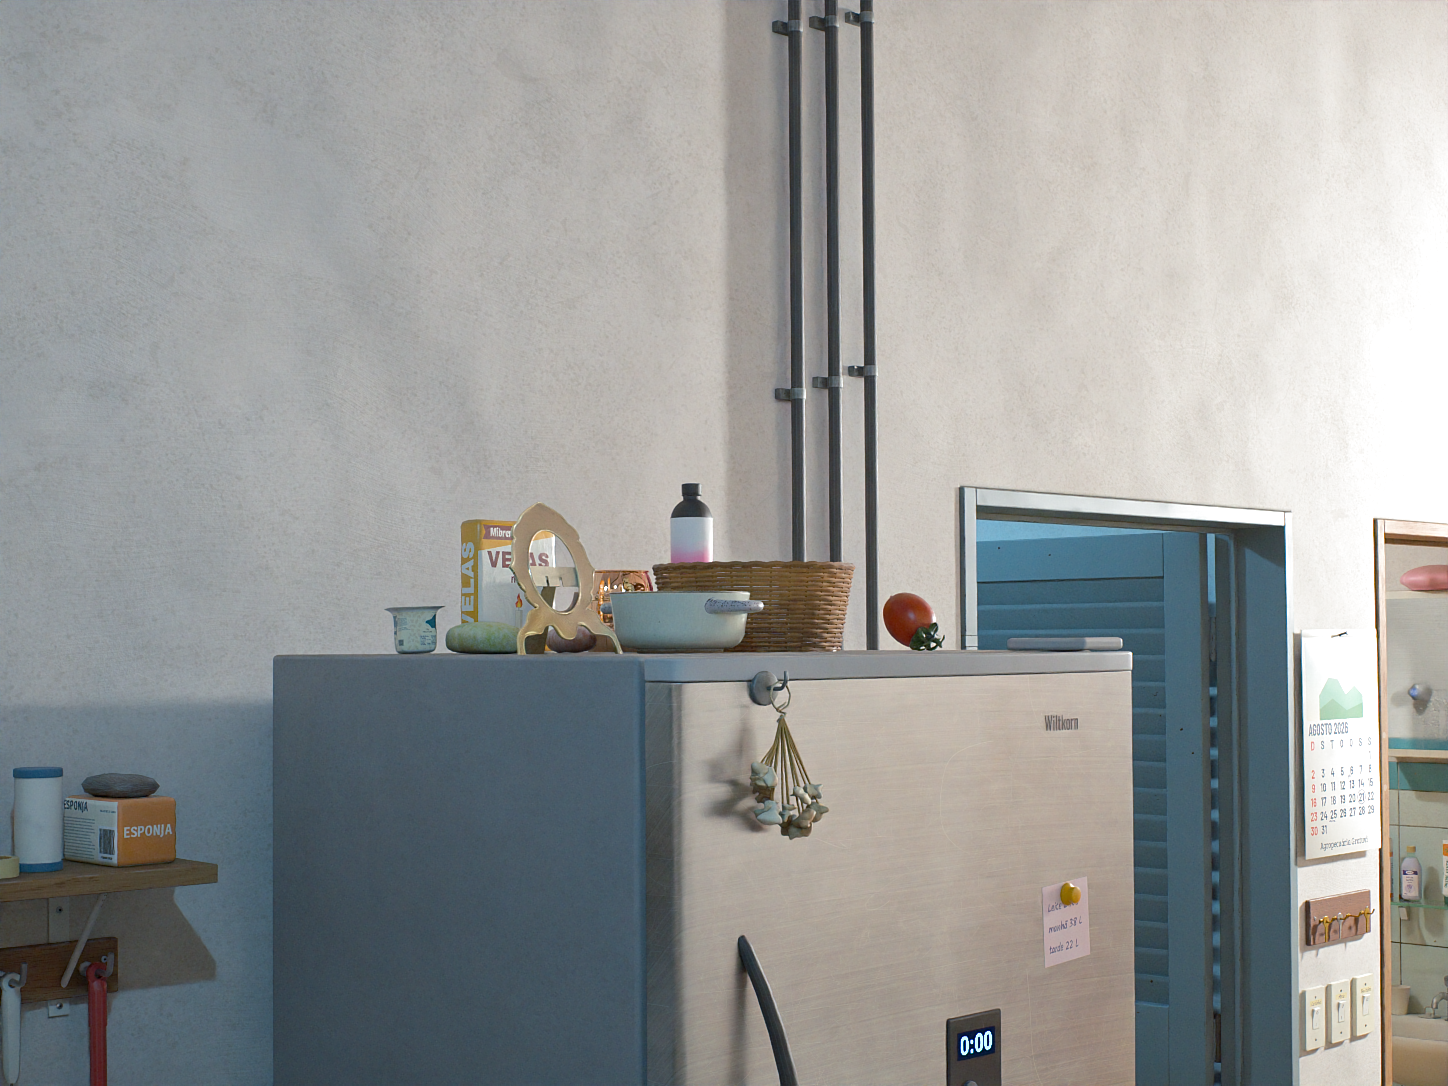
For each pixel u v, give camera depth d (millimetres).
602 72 2775
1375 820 4148
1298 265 4047
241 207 2375
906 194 3212
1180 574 4077
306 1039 2212
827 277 3051
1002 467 3355
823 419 3058
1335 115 4177
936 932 2010
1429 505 4397
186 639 2305
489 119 2636
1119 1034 2234
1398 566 5712
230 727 2340
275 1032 2258
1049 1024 2136
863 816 1944
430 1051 2047
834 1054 1905
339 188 2471
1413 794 5649
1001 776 2091
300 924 2226
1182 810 4057
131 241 2274
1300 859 3969
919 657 2006
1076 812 2186
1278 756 3956
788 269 3017
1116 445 3584
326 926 2189
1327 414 4104
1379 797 4163
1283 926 3936
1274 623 3971
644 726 1842
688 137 2884
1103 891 2219
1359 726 4117
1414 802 5646
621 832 1846
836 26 3063
